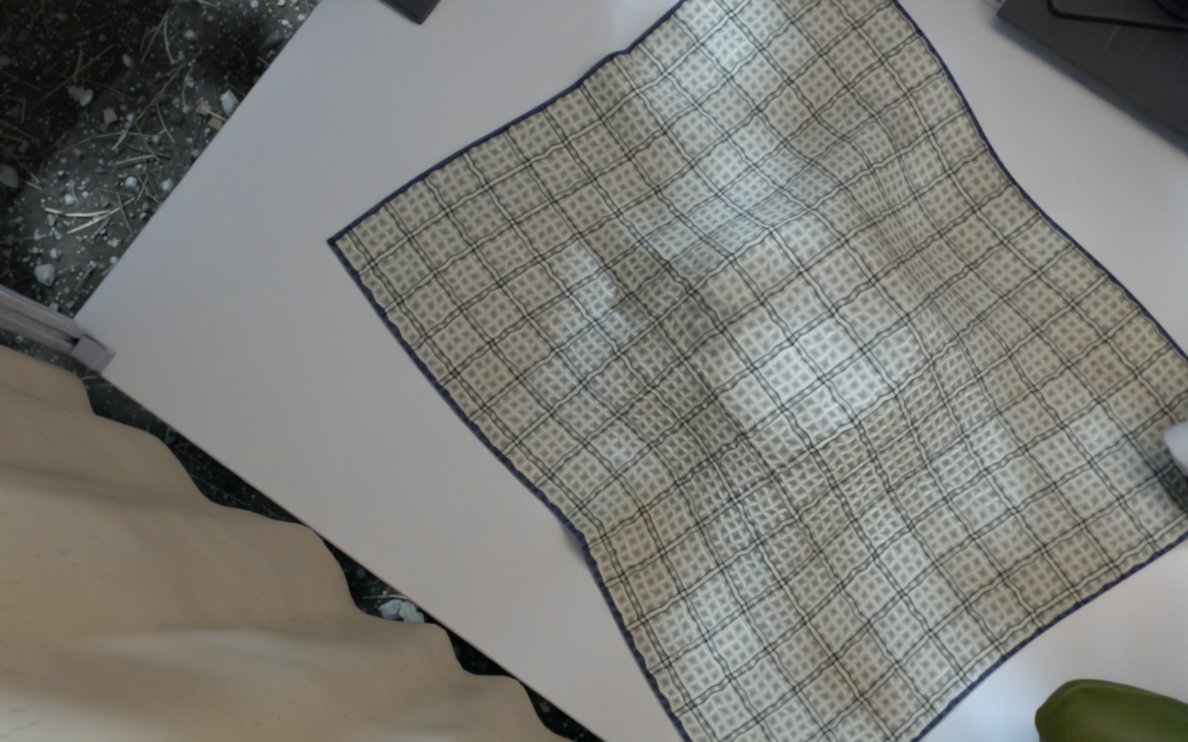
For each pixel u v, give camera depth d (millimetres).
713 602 873
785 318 840
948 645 869
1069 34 901
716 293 840
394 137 919
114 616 441
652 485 880
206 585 563
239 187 914
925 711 863
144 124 1680
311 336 900
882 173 893
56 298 1648
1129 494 882
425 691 691
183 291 904
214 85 1687
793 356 836
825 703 864
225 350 899
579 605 875
